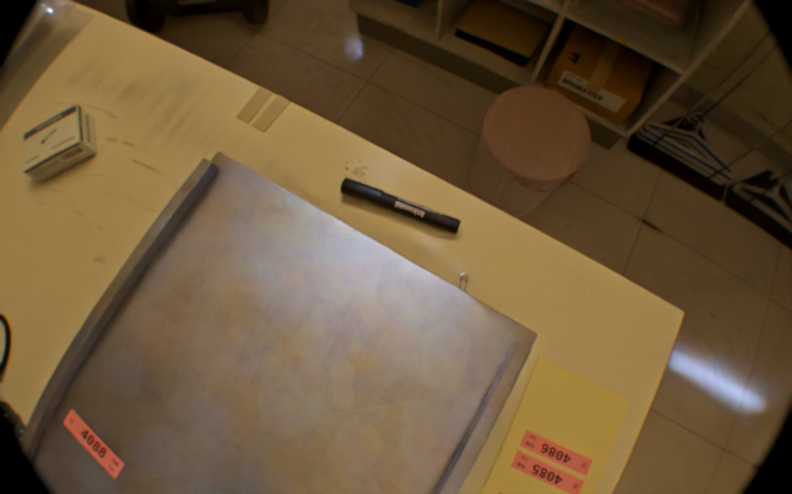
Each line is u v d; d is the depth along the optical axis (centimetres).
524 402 34.1
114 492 25.9
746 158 139.0
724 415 110.6
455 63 145.6
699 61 88.2
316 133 43.2
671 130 126.2
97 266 38.9
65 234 40.2
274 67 154.6
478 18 132.9
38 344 36.4
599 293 37.2
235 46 158.9
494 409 26.4
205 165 32.6
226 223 32.4
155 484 26.2
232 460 26.8
